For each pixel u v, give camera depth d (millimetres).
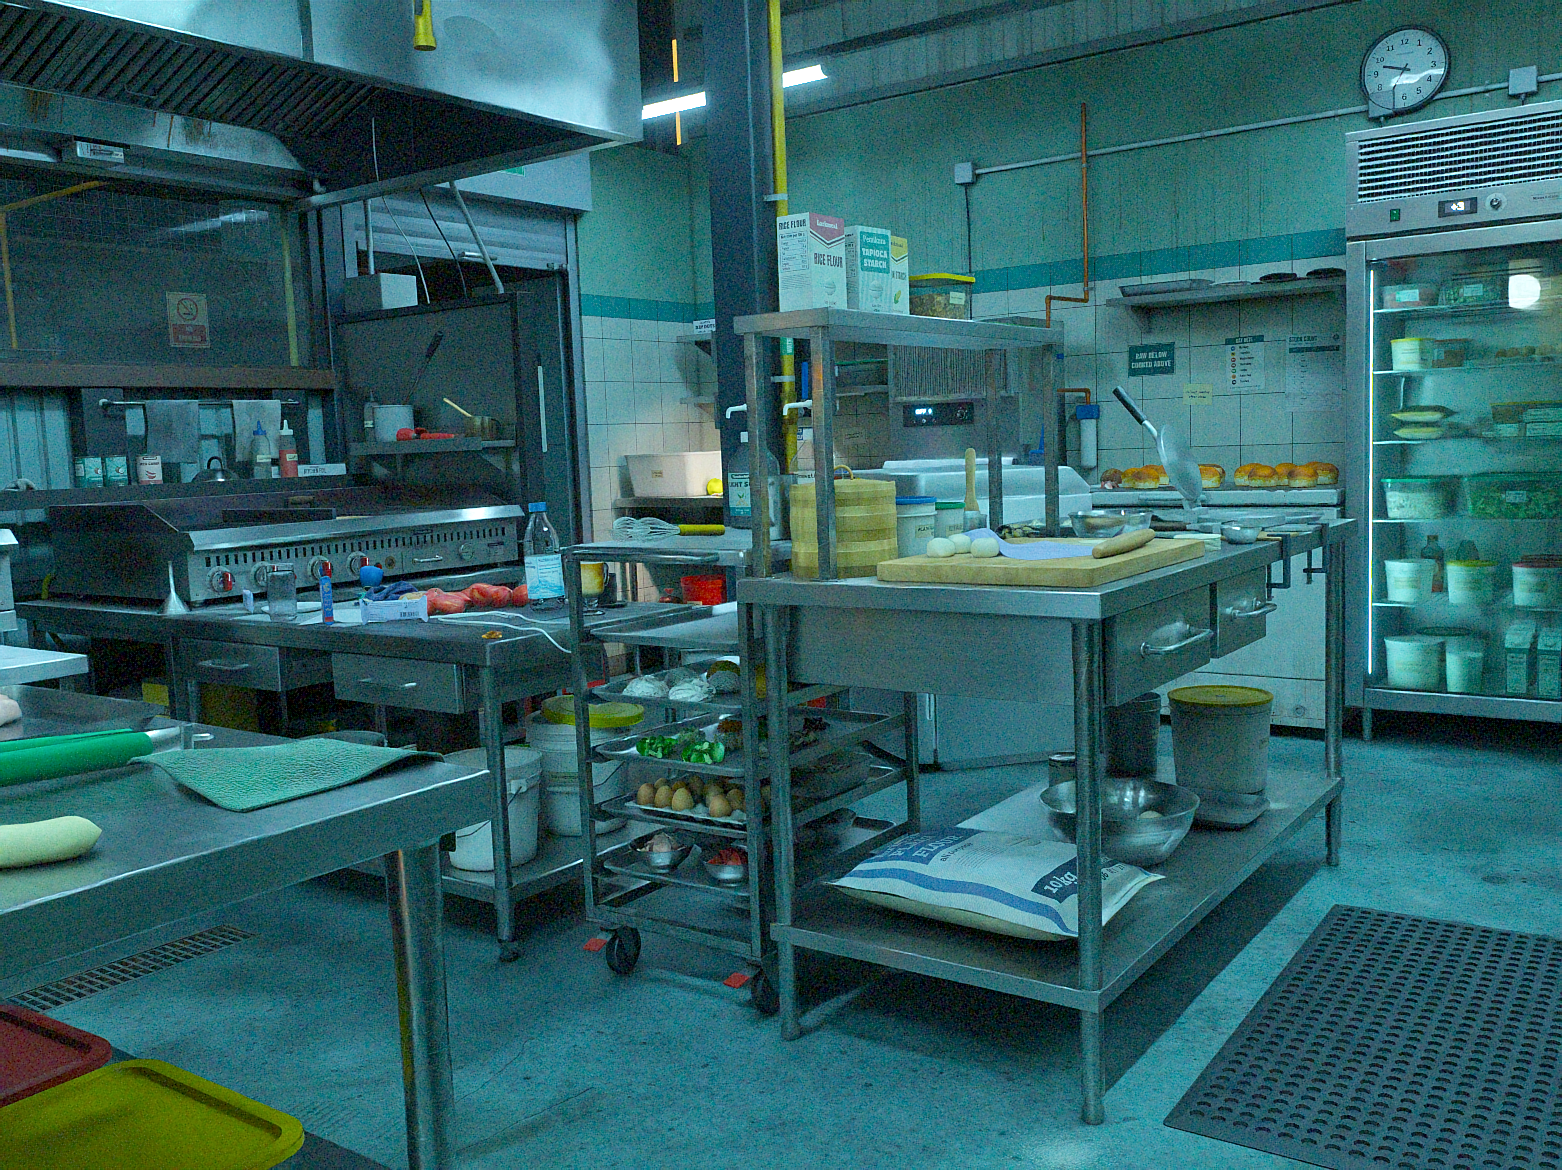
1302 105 5122
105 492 4290
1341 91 5037
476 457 4811
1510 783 4009
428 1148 1049
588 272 6283
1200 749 3204
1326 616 3282
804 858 2826
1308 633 4610
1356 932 2880
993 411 3096
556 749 3248
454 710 2874
